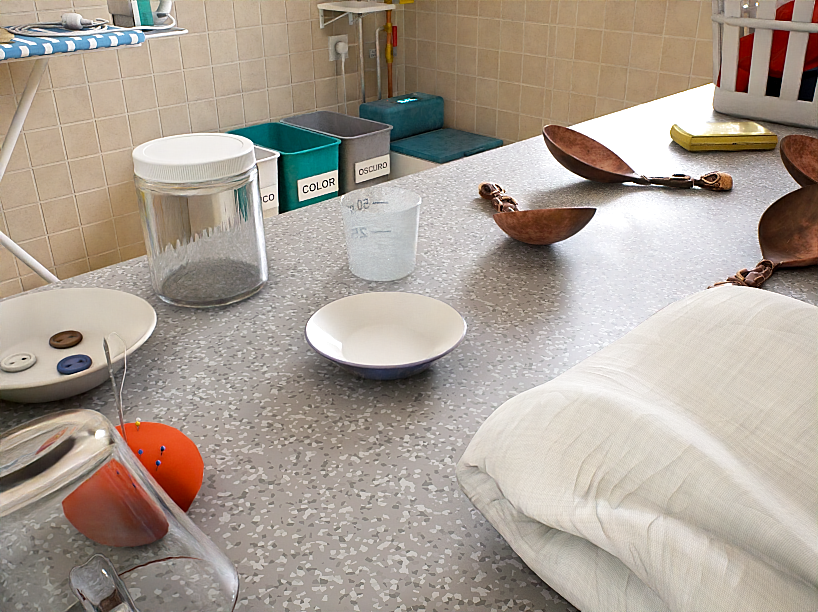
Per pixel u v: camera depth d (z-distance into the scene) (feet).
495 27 8.706
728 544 0.815
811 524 0.894
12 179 7.016
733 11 2.863
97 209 7.660
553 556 0.875
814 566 0.758
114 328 1.446
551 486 0.863
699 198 2.181
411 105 8.919
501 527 0.928
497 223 1.826
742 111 2.990
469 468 0.968
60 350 1.398
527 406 0.964
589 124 2.954
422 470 1.127
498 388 1.320
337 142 7.788
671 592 0.751
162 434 1.054
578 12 7.909
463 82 9.294
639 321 1.530
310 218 2.069
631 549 0.773
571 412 0.924
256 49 8.346
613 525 0.787
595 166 2.382
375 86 9.681
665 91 7.511
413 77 9.858
